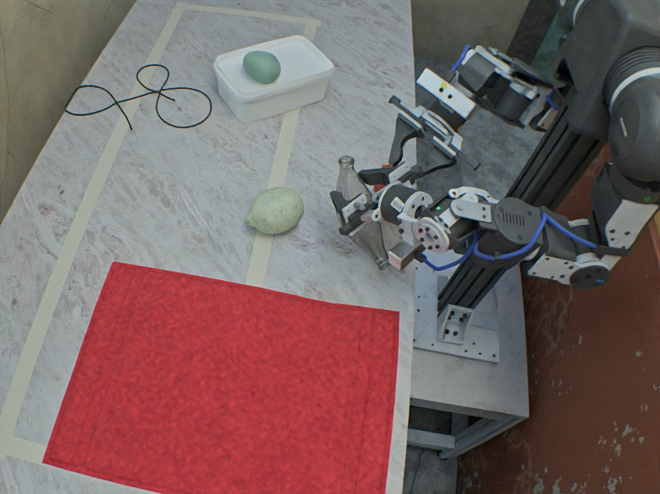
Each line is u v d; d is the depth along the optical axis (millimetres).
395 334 759
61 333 750
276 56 974
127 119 965
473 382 1041
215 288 788
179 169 908
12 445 667
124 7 1436
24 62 1008
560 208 1065
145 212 860
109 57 1073
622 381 743
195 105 993
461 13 2084
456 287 1015
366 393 714
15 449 664
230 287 790
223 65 955
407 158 940
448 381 1042
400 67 1083
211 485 649
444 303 1074
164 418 690
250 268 812
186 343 744
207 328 756
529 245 574
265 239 839
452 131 695
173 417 691
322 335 755
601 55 476
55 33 1097
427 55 2336
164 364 728
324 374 727
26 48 999
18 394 702
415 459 1426
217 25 1140
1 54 918
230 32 1125
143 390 708
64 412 689
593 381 831
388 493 652
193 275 798
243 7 1184
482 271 923
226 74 941
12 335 746
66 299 778
